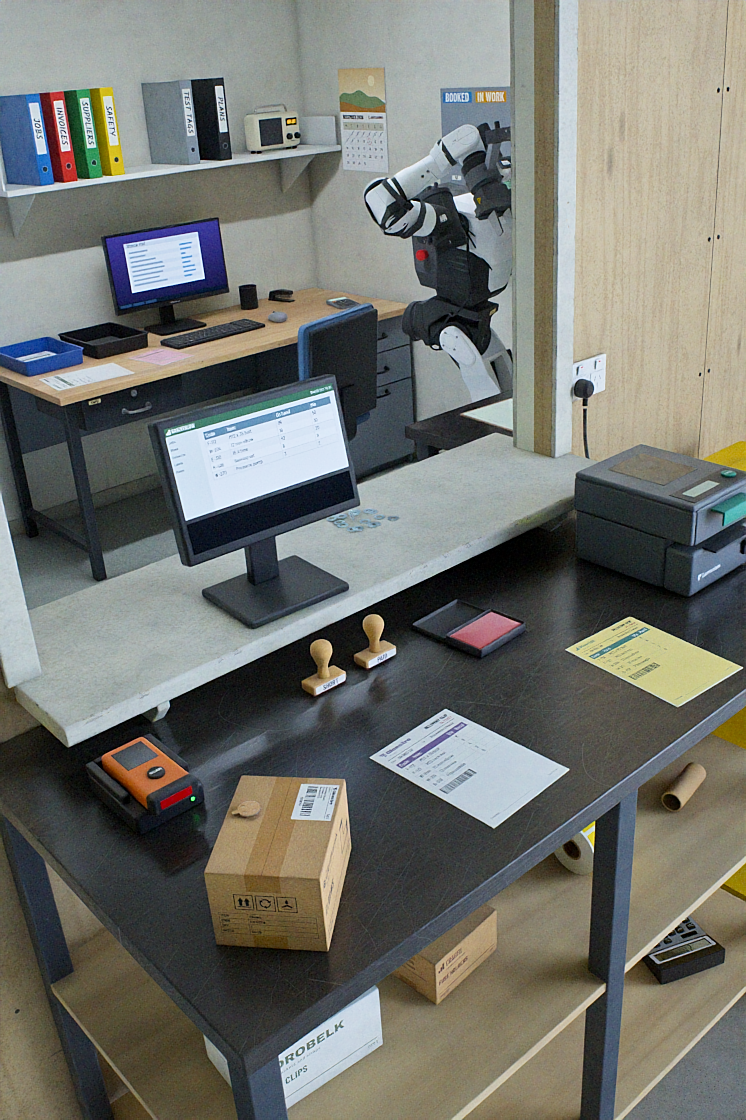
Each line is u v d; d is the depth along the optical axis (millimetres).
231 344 4173
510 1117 1715
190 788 1264
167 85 4095
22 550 4309
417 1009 1491
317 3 4482
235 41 4457
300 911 1058
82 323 4380
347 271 4925
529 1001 1491
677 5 1956
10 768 1400
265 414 1527
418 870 1179
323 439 1591
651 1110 1880
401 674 1554
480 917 1537
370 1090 1376
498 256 3097
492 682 1519
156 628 1560
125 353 4154
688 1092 1907
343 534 1823
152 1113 1365
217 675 1476
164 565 1755
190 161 4166
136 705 1397
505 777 1318
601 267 2031
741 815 1817
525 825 1236
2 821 1443
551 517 1888
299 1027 1011
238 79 4520
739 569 1787
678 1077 1937
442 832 1235
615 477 1757
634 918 1620
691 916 2088
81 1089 1675
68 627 1580
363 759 1373
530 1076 1783
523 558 1876
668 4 1938
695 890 1664
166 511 4589
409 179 2687
